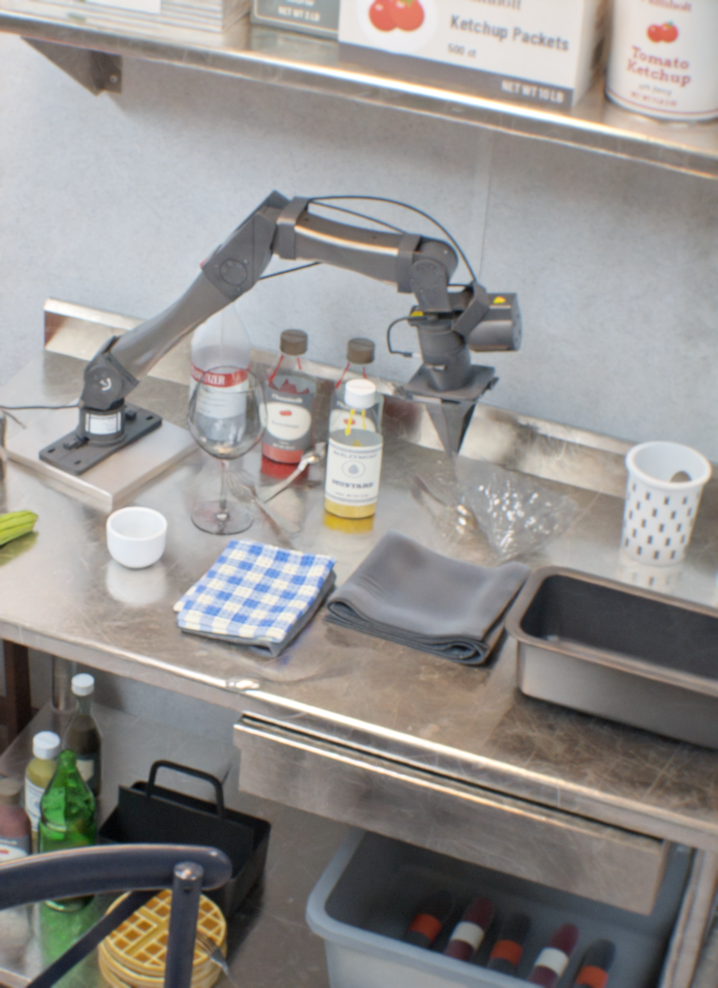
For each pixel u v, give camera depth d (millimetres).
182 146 2983
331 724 2495
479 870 3170
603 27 2492
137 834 3202
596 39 2472
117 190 3066
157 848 2287
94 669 3560
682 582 2748
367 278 2966
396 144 2841
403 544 2737
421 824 2534
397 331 2989
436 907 3102
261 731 2529
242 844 3120
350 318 3010
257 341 3096
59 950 3051
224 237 3031
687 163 2382
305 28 2617
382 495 2898
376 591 2669
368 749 2491
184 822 3147
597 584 2567
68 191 3102
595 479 2921
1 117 3086
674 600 2538
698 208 2701
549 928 3115
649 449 2778
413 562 2730
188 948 2309
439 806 2465
